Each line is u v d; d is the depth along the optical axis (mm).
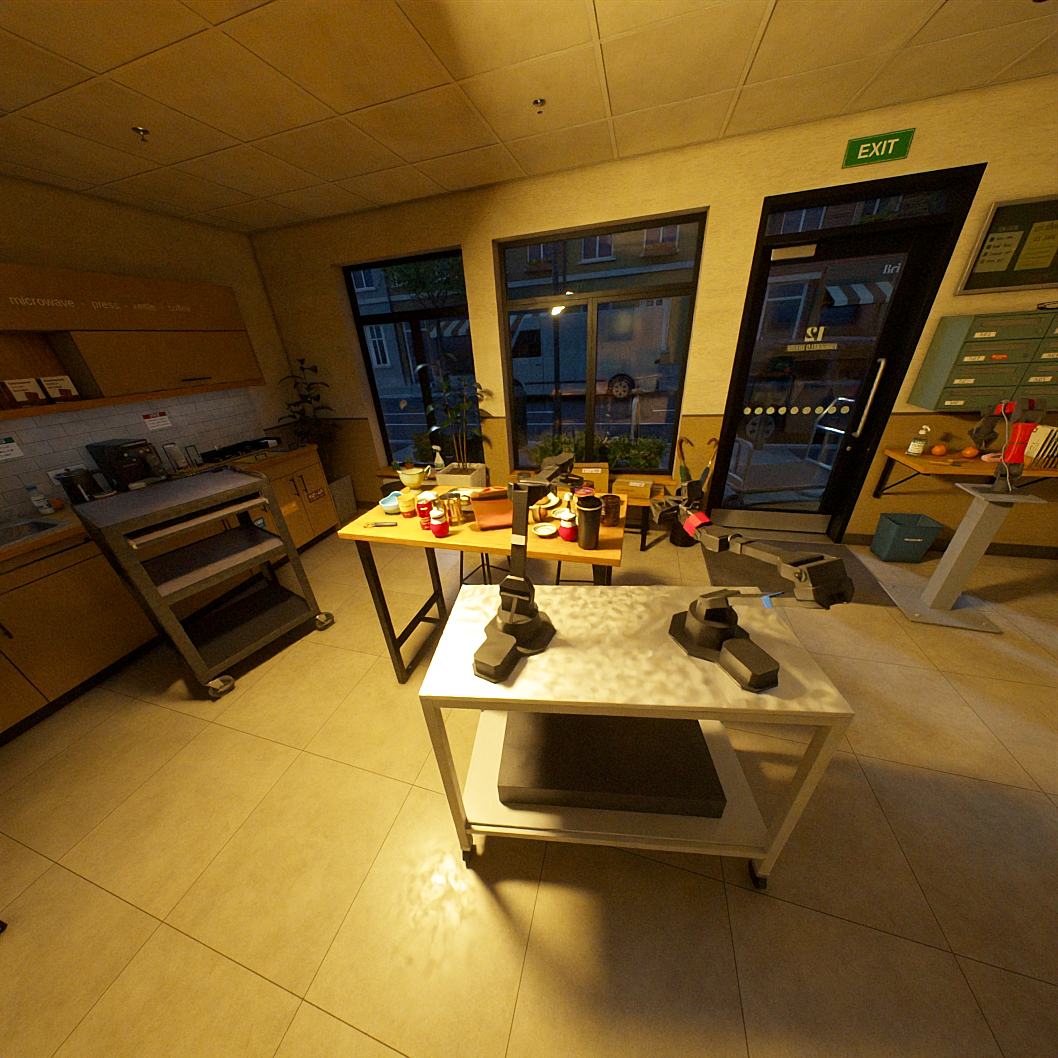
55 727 1937
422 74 1507
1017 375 2103
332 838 1415
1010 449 1909
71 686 2025
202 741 1812
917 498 2737
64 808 1574
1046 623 2141
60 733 1903
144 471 2510
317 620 2427
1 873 1382
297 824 1465
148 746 1806
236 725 1879
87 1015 1065
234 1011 1054
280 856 1375
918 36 1491
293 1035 1011
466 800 1301
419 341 3407
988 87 1857
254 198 2559
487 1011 1026
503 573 2957
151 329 2486
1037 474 2138
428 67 1471
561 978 1070
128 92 1491
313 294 3343
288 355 3703
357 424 3843
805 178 2172
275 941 1175
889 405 2536
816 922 1138
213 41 1282
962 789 1428
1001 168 1958
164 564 2028
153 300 2484
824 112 1993
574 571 2919
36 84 1416
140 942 1193
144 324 2449
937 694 1788
